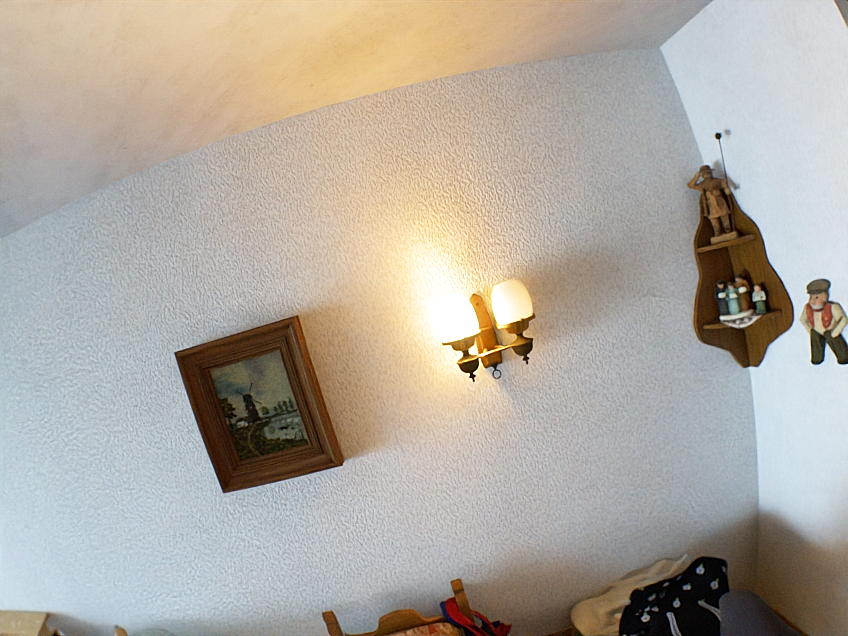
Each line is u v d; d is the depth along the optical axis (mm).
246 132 1272
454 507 1320
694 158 1370
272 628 1283
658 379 1363
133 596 1247
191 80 893
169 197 1257
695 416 1376
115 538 1244
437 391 1314
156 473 1257
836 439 981
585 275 1342
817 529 1059
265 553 1282
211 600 1268
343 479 1297
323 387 1292
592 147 1343
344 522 1298
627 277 1352
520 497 1334
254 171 1275
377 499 1305
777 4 796
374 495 1304
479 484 1325
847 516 917
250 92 1053
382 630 1193
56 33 544
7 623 1100
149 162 1217
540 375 1335
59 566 1224
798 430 1161
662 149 1361
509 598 1336
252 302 1277
